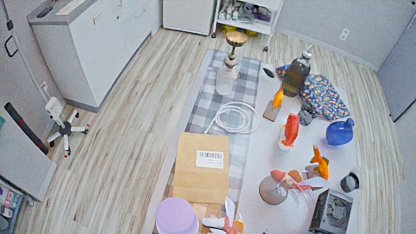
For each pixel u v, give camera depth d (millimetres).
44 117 1383
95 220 1207
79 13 969
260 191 604
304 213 586
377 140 1884
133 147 1541
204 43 2271
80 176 1349
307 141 727
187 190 584
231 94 792
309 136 739
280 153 689
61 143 1453
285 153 691
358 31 2233
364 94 2239
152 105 1759
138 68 1966
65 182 1299
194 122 710
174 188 582
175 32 2332
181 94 1856
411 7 1595
